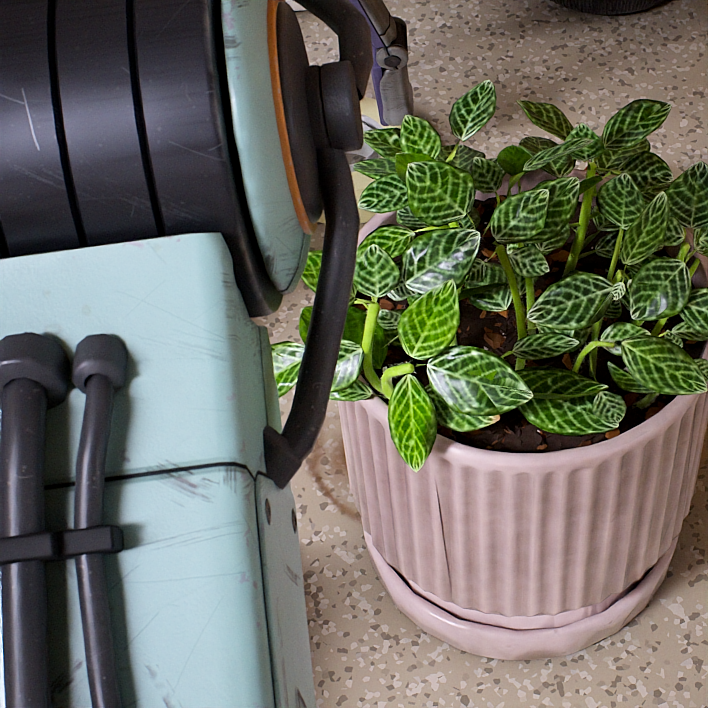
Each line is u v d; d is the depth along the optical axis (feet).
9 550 0.918
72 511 0.949
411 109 2.359
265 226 0.996
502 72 2.644
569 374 1.723
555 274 1.913
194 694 0.934
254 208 0.986
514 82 2.631
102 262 0.965
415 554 1.908
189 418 0.954
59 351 0.953
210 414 0.954
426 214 1.642
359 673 2.015
